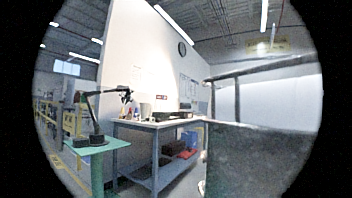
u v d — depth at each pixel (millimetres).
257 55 4248
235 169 491
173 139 2623
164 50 2396
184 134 2797
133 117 1542
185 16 4888
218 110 649
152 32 2099
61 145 2183
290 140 338
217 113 653
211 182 592
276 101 421
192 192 1406
